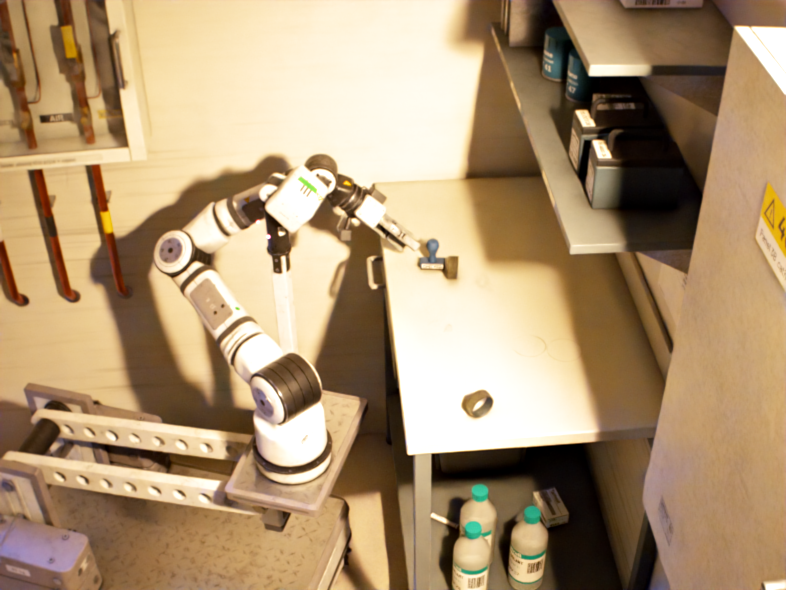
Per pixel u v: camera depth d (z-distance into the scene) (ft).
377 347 10.087
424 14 7.887
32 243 8.748
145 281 9.197
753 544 4.212
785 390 3.803
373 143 8.600
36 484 7.842
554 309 7.675
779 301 3.794
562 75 7.189
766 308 3.918
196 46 7.793
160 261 7.403
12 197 8.416
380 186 8.734
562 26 7.535
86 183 8.446
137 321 9.478
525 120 6.848
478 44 8.120
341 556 9.124
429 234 8.271
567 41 7.018
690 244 5.936
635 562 7.944
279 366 7.052
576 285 7.888
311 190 6.835
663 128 6.216
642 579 8.004
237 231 7.471
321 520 8.961
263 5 7.652
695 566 4.958
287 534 8.838
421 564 7.519
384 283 8.451
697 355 4.733
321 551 8.729
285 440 7.221
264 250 9.163
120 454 8.858
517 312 7.632
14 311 9.193
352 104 8.330
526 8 7.402
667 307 7.183
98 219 8.696
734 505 4.400
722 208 4.279
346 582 9.515
